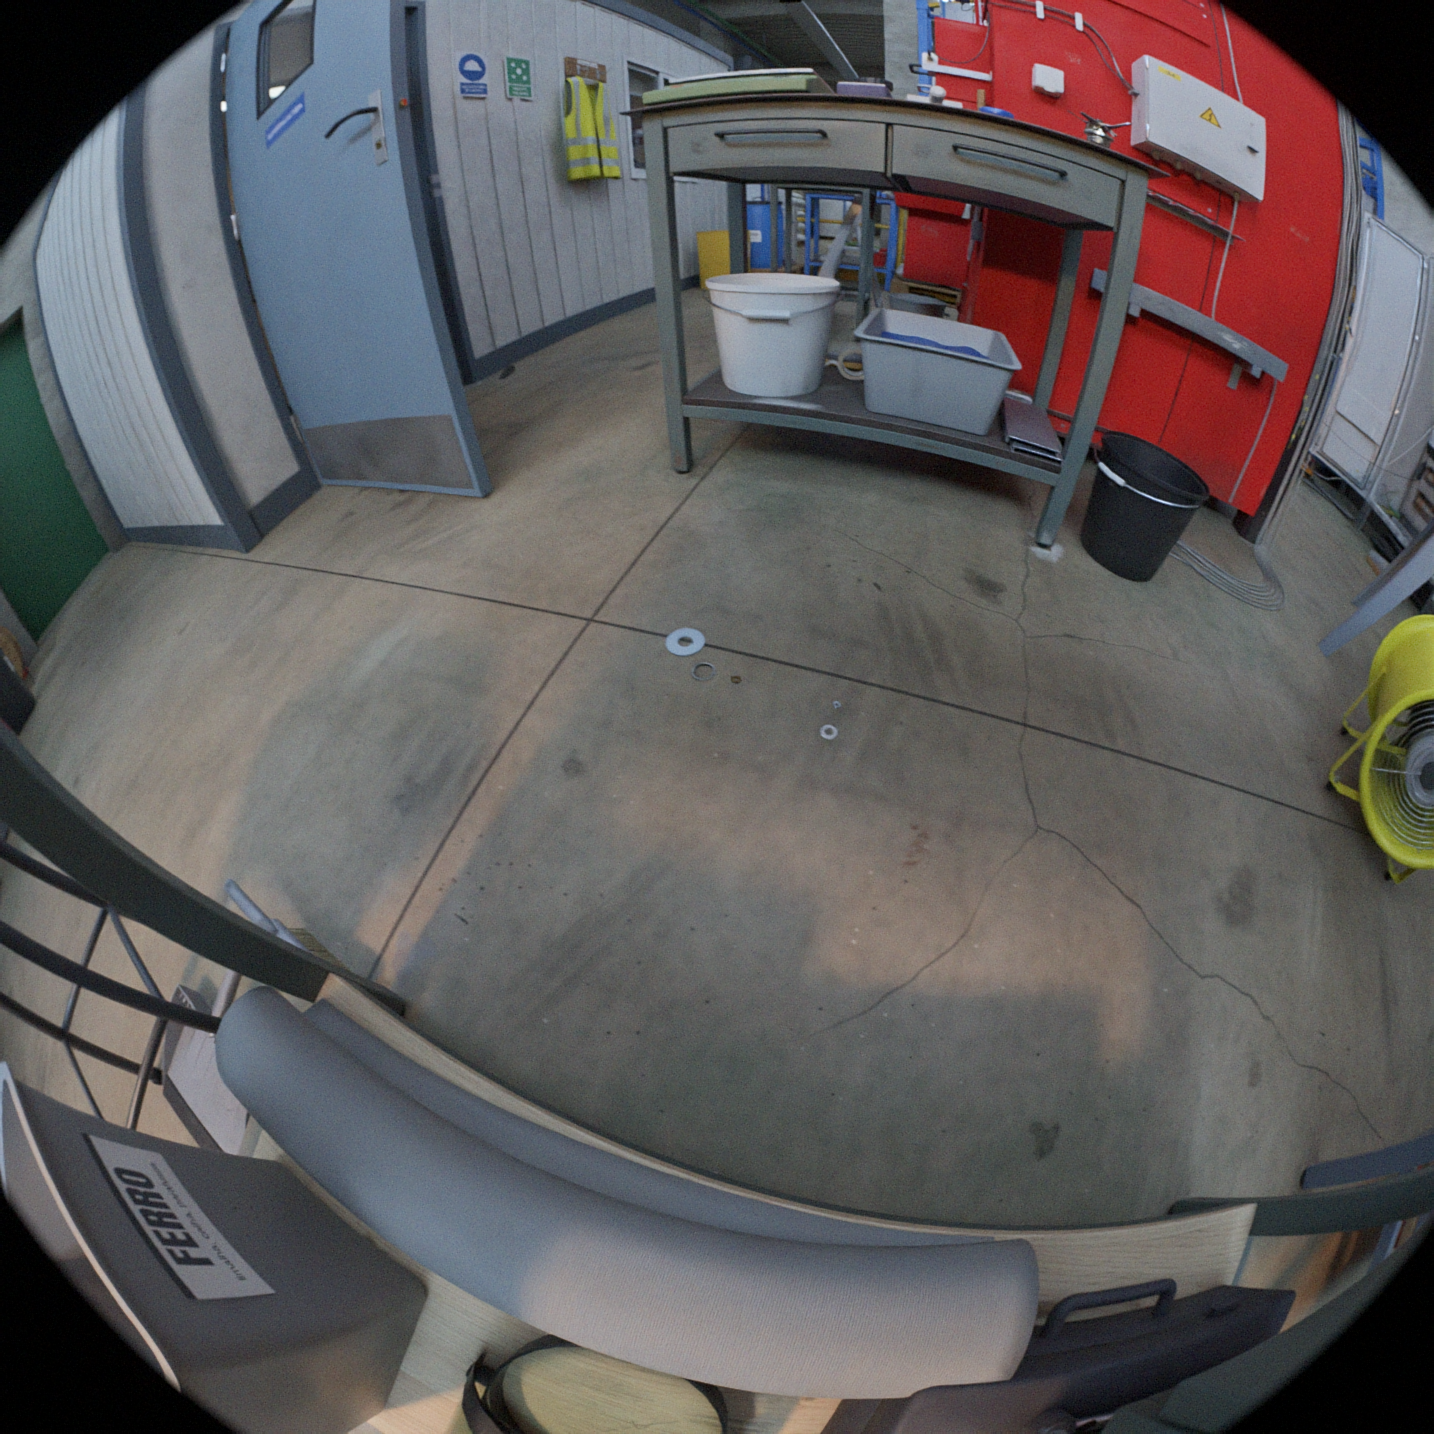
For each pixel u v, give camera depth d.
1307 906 0.478
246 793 0.673
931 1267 0.183
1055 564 0.969
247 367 0.938
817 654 0.814
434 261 1.432
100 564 1.677
